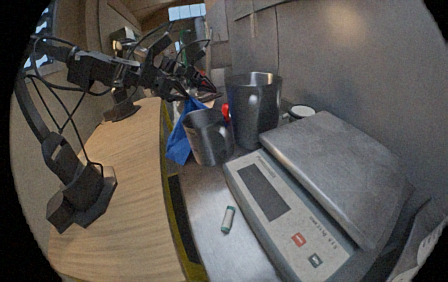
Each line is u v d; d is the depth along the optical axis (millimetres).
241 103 299
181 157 355
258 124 277
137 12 3394
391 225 114
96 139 453
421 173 102
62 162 127
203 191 275
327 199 133
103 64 153
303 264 95
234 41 751
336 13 203
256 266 145
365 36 170
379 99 201
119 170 288
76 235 101
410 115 129
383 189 113
